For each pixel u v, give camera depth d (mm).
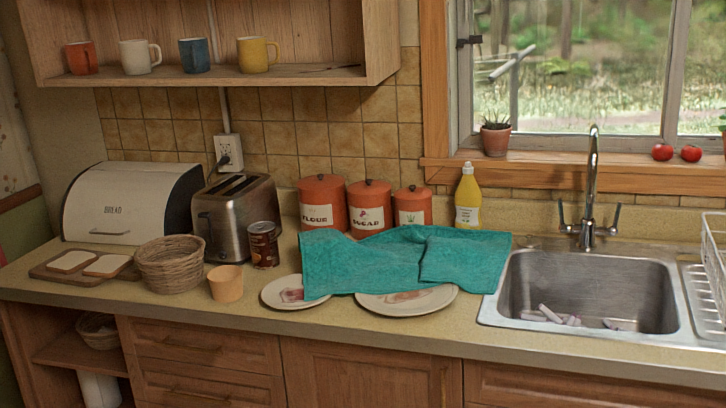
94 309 1704
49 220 2495
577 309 1783
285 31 1909
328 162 2038
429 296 1571
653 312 1702
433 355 1475
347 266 1682
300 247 1808
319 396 1635
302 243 1713
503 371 1442
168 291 1674
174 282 1667
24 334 1944
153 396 1815
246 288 1684
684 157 1723
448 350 1410
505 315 1650
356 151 1994
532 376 1423
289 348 1599
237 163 2093
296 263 1800
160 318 1642
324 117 1986
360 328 1470
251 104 2047
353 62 1863
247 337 1639
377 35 1628
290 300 1598
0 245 2201
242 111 2067
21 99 2326
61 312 2080
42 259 1939
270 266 1772
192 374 1736
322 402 1638
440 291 1585
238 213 1766
